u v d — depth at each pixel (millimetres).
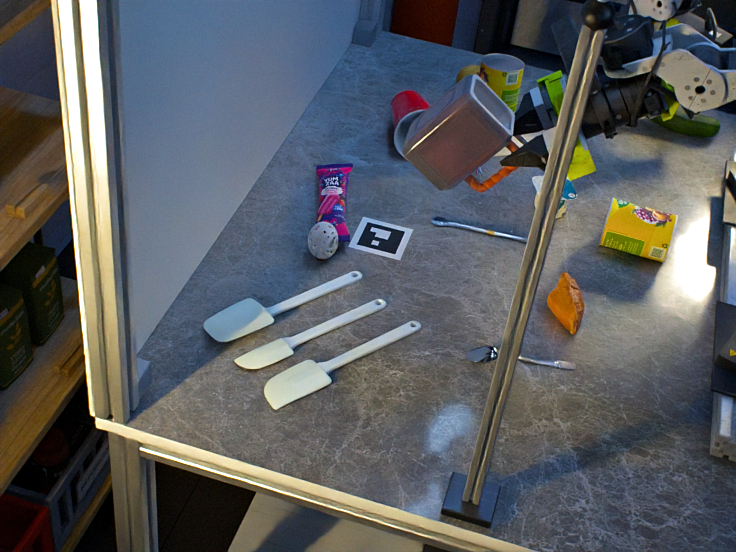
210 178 1490
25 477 2016
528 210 1735
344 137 1838
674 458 1360
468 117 1239
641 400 1432
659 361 1495
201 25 1306
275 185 1710
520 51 4100
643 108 1251
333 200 1644
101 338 1220
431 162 1277
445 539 1282
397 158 1807
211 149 1462
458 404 1389
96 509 2137
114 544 2233
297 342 1430
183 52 1273
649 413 1416
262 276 1538
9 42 2020
